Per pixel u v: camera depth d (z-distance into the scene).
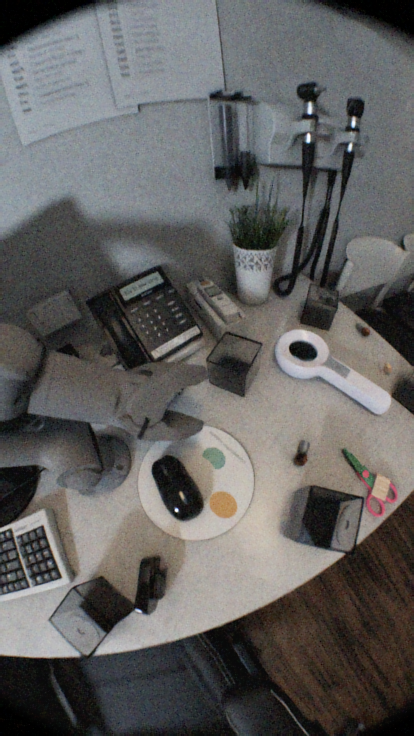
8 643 0.127
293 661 0.446
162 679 0.208
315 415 0.379
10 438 0.194
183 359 0.480
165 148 0.287
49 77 0.102
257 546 0.265
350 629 0.493
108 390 0.198
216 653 0.247
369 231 0.667
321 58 0.165
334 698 0.277
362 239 0.668
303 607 0.600
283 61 0.175
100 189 0.300
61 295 0.392
